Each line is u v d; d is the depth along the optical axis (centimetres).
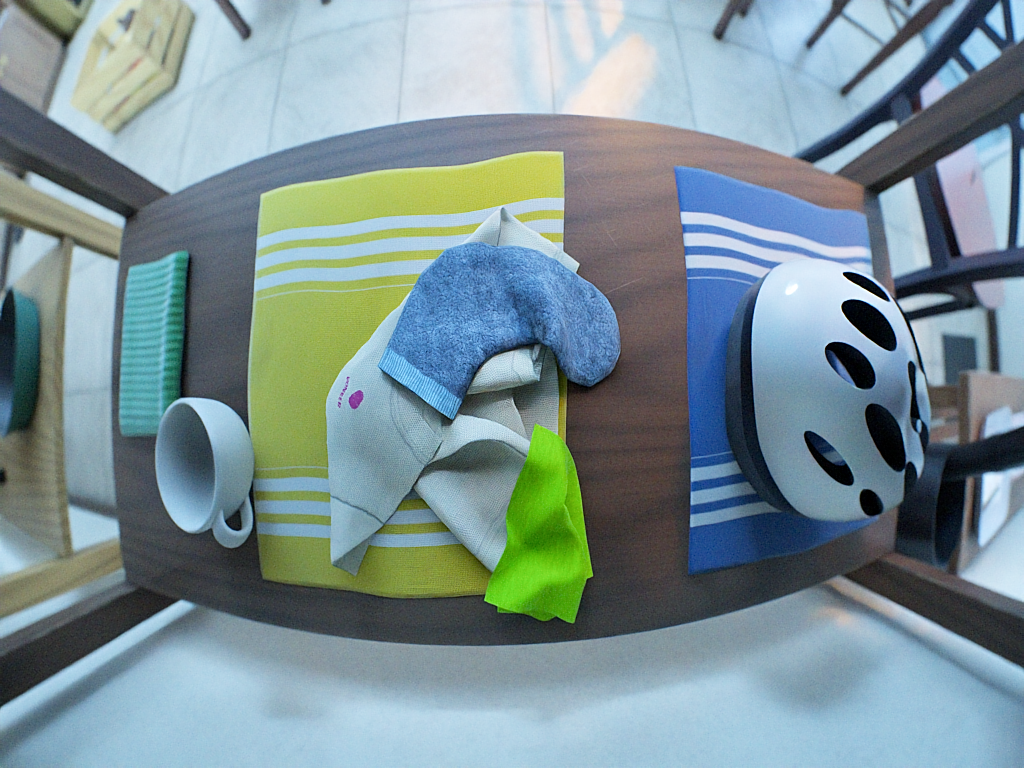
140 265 25.8
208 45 69.0
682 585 27.0
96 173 19.9
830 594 35.6
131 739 15.6
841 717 18.4
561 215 26.9
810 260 18.4
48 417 25.0
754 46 69.1
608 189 27.0
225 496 21.4
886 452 16.3
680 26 69.0
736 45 69.1
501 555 25.9
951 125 13.0
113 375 27.0
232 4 58.4
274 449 26.9
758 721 22.2
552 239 26.9
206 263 27.0
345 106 69.1
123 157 69.1
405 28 69.2
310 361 27.0
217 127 69.1
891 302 13.9
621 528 27.0
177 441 22.7
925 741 10.9
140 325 25.9
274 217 26.9
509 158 26.9
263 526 26.9
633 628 27.0
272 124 69.2
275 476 26.9
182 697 22.9
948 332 69.0
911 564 23.1
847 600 32.8
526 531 25.9
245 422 27.0
